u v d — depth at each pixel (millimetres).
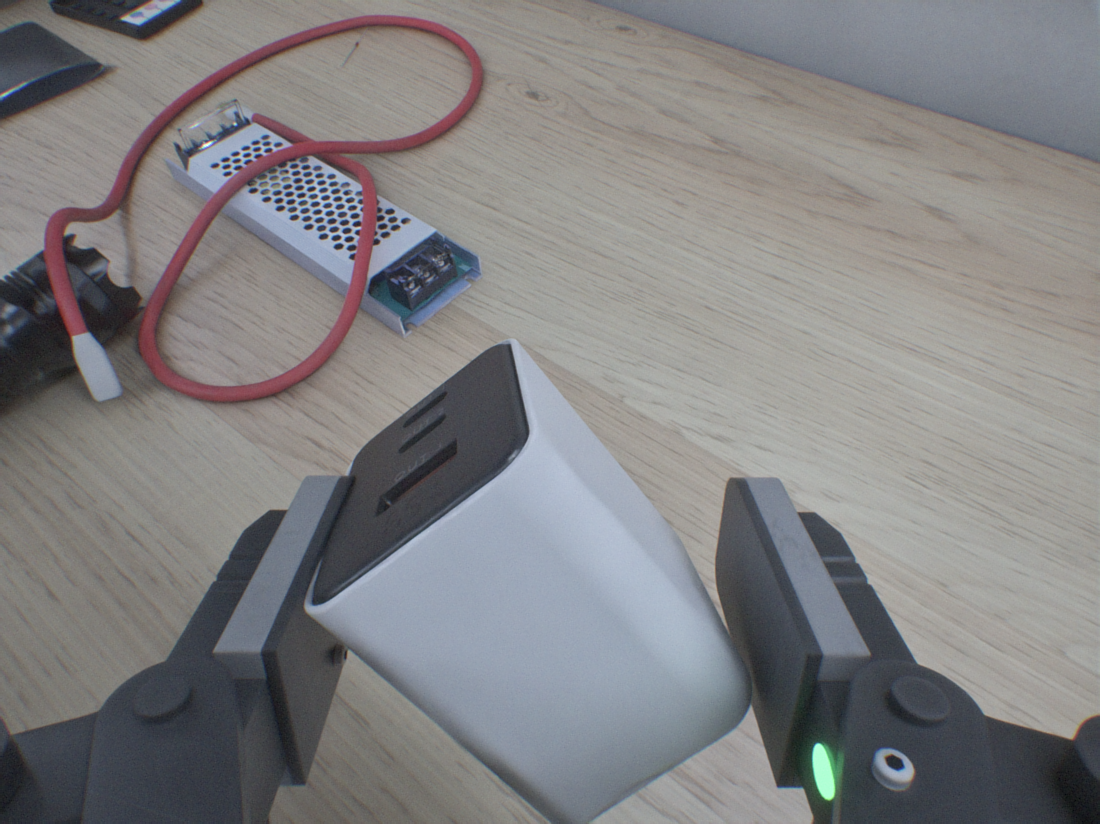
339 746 232
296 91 463
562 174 402
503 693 87
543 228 376
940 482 279
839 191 383
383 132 433
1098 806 64
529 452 78
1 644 256
